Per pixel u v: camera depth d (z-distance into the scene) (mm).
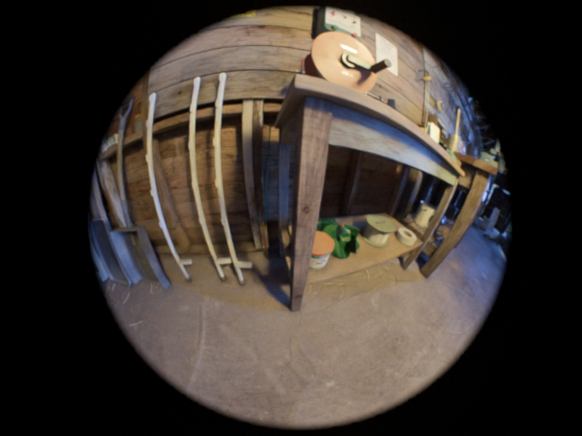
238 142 543
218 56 209
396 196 807
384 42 217
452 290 488
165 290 430
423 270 675
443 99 429
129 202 433
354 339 401
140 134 256
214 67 237
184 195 589
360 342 384
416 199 1167
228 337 369
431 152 234
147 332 204
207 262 707
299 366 306
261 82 341
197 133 448
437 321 353
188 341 285
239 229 816
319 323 481
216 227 761
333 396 185
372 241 586
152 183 332
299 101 155
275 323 469
